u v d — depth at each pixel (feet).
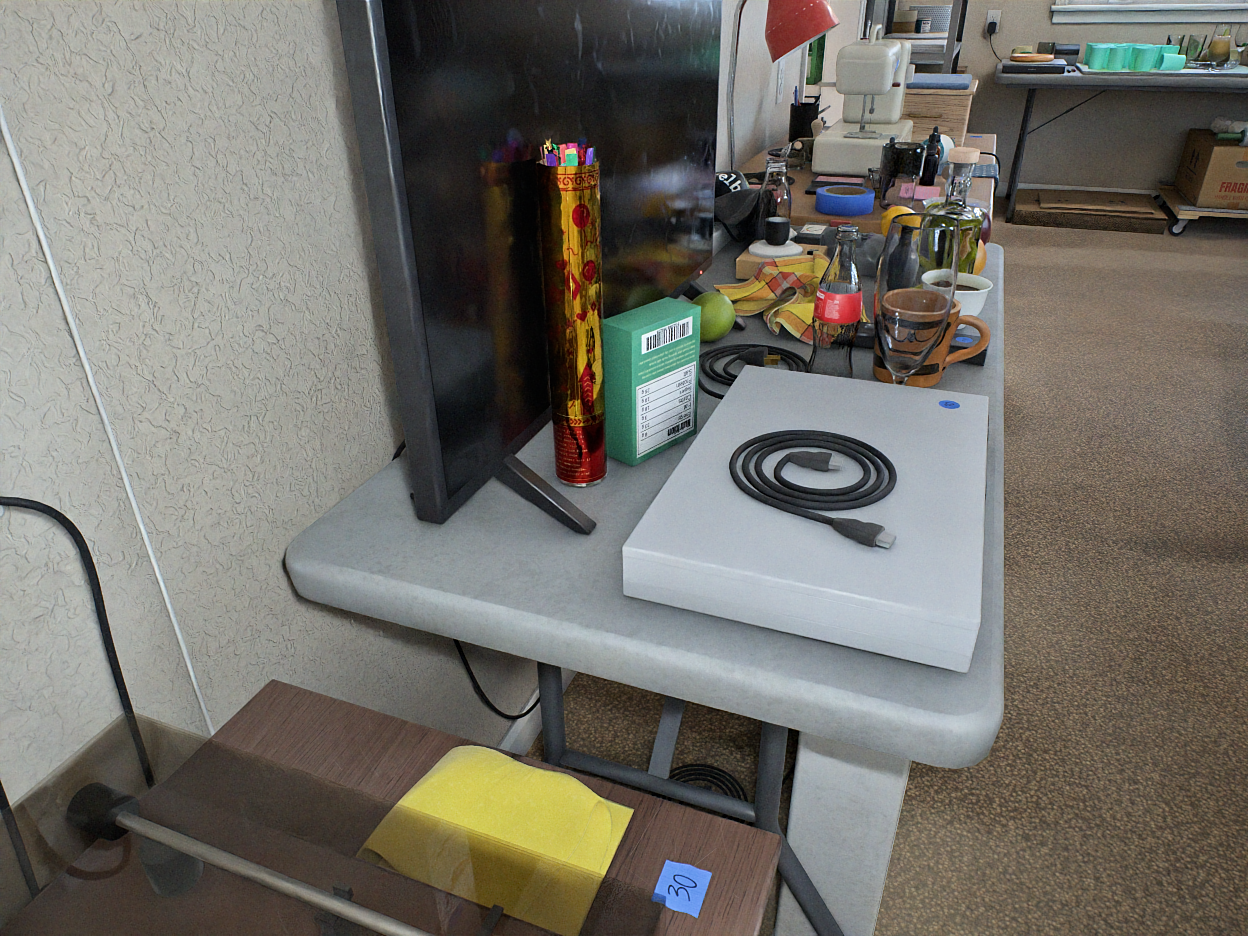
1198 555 6.330
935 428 2.493
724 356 3.425
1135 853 4.176
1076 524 6.717
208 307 2.243
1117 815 4.367
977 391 3.108
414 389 1.899
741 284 4.249
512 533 2.340
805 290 4.086
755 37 6.924
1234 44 14.717
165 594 2.183
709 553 1.958
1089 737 4.821
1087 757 4.697
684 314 2.575
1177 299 11.417
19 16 1.689
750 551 1.963
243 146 2.261
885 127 6.777
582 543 2.292
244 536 2.505
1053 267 12.786
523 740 4.702
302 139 2.455
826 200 5.392
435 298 1.868
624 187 2.789
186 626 2.356
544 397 2.484
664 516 2.099
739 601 1.937
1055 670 5.295
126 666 2.191
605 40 2.462
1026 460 7.630
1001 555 2.227
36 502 1.688
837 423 2.531
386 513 2.440
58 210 1.827
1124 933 3.826
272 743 2.211
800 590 1.860
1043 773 4.606
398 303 1.804
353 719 2.280
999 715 1.751
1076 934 3.825
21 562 1.882
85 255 1.901
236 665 2.565
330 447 2.803
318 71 2.468
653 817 1.995
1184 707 5.009
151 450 2.151
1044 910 3.926
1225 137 13.463
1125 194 15.842
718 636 1.955
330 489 2.839
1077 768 4.632
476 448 2.155
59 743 2.047
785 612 1.904
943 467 2.291
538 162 2.150
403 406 1.934
